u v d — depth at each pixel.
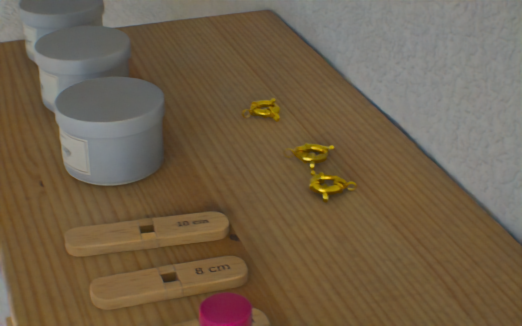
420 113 0.641
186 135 0.655
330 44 0.772
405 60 0.649
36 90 0.720
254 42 0.811
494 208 0.567
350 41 0.733
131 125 0.571
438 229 0.551
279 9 0.874
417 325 0.471
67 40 0.680
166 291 0.486
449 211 0.569
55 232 0.544
